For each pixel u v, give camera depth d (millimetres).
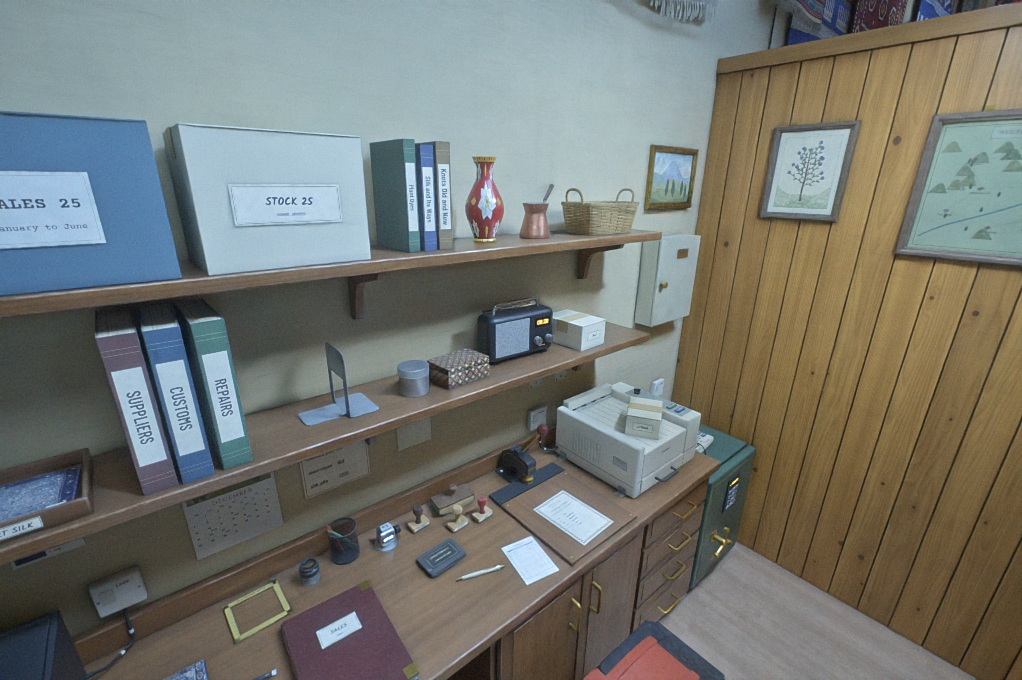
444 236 1105
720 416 2321
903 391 1723
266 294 1062
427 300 1349
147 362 949
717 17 1892
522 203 1483
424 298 1340
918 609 1829
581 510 1476
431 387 1256
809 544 2110
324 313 1162
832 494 1990
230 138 749
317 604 1151
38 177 620
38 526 720
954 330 1578
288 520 1247
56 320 842
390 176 1050
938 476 1694
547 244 1259
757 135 1926
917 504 1761
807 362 1959
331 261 909
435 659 1021
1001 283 1468
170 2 828
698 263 2244
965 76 1434
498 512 1483
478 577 1237
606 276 1868
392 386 1259
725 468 1973
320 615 1091
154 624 1065
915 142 1556
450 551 1301
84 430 911
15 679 765
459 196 1325
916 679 1726
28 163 612
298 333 1133
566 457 1770
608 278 1880
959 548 1689
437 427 1502
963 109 1453
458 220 1345
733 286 2135
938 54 1470
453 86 1224
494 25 1254
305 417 1085
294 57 974
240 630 1081
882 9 2887
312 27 981
